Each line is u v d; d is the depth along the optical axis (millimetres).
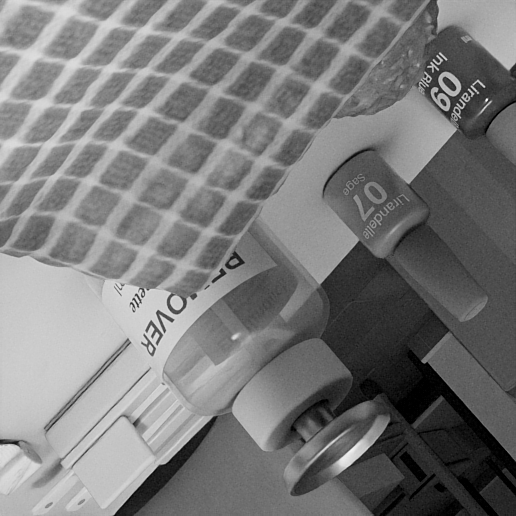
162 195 280
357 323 3316
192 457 1259
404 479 3939
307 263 564
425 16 335
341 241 571
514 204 2620
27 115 233
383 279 3181
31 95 227
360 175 502
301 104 278
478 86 459
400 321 3569
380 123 501
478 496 4833
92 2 214
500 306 2584
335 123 474
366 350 3564
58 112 239
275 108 276
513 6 500
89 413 499
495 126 461
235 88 267
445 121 545
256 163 284
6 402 469
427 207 502
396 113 504
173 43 244
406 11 273
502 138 460
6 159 240
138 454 487
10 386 461
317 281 590
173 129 269
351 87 281
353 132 491
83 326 464
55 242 279
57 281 425
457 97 463
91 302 453
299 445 1161
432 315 3748
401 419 3722
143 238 285
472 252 2630
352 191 501
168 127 268
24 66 219
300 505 1154
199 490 1248
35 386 475
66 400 504
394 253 500
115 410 494
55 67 224
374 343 3564
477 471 6815
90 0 213
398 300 3407
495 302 2590
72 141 253
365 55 277
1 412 473
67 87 232
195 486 1251
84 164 265
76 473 499
